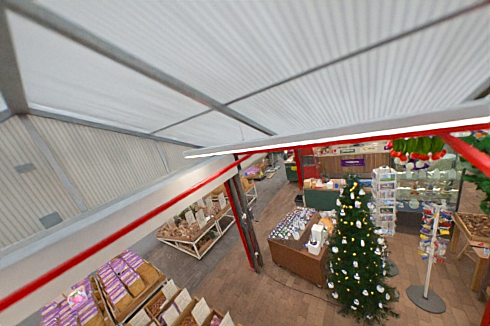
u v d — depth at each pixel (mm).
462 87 740
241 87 786
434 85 731
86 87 822
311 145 1613
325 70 652
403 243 2853
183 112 1099
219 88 800
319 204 3744
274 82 740
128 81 761
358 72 658
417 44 520
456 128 1044
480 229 2055
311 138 840
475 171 1248
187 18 455
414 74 662
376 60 592
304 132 851
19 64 663
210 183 1941
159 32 501
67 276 1017
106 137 1426
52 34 518
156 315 2140
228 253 3722
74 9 439
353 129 721
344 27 470
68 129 1246
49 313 2600
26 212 1090
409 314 1999
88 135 1334
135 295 2567
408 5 408
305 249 2475
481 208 1404
